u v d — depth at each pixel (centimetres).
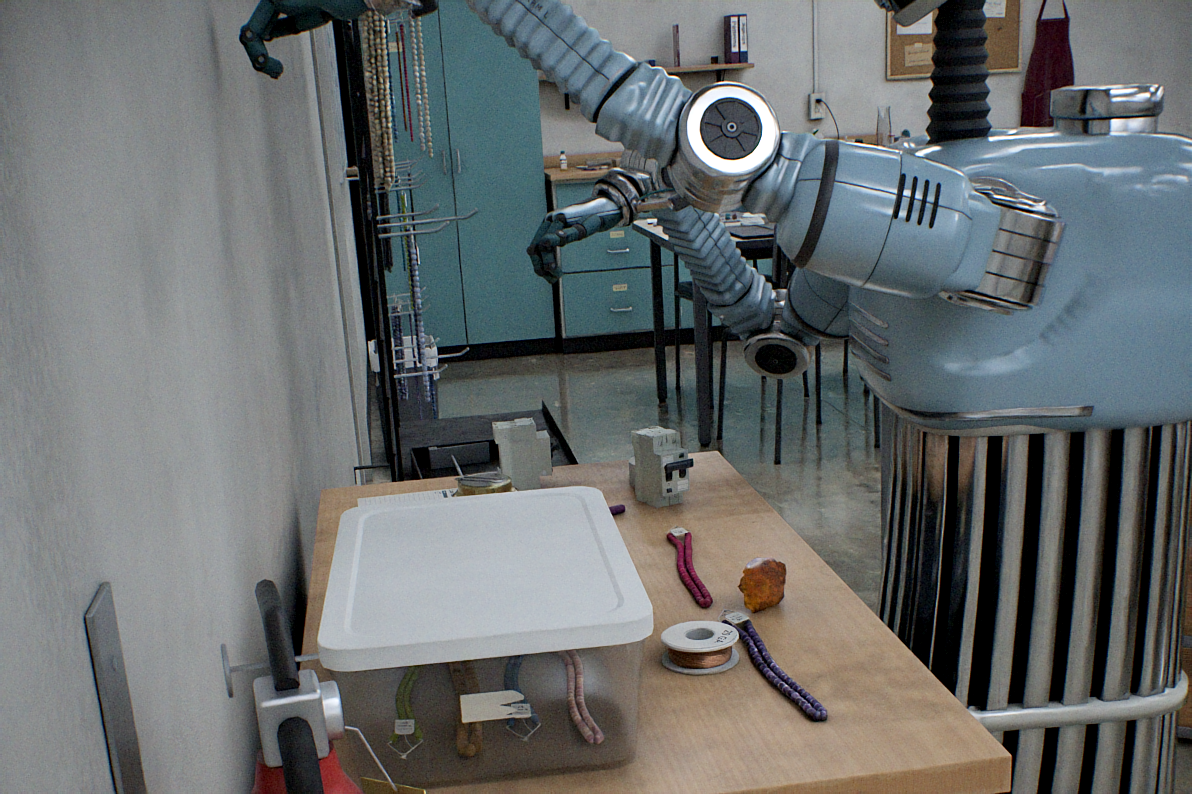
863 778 98.9
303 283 239.1
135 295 79.5
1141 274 143.9
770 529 152.1
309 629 131.7
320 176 358.4
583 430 577.1
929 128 152.3
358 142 182.9
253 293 148.9
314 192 315.4
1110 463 155.3
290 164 237.1
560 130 747.7
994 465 154.8
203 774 85.7
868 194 128.5
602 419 593.5
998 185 141.2
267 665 64.6
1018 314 145.4
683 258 189.0
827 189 128.6
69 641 56.7
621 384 658.3
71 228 64.9
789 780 98.6
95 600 61.2
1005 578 156.3
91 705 59.3
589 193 708.4
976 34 147.9
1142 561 159.5
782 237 133.0
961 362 146.6
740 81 754.8
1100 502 154.2
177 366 92.1
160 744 73.3
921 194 128.9
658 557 145.5
